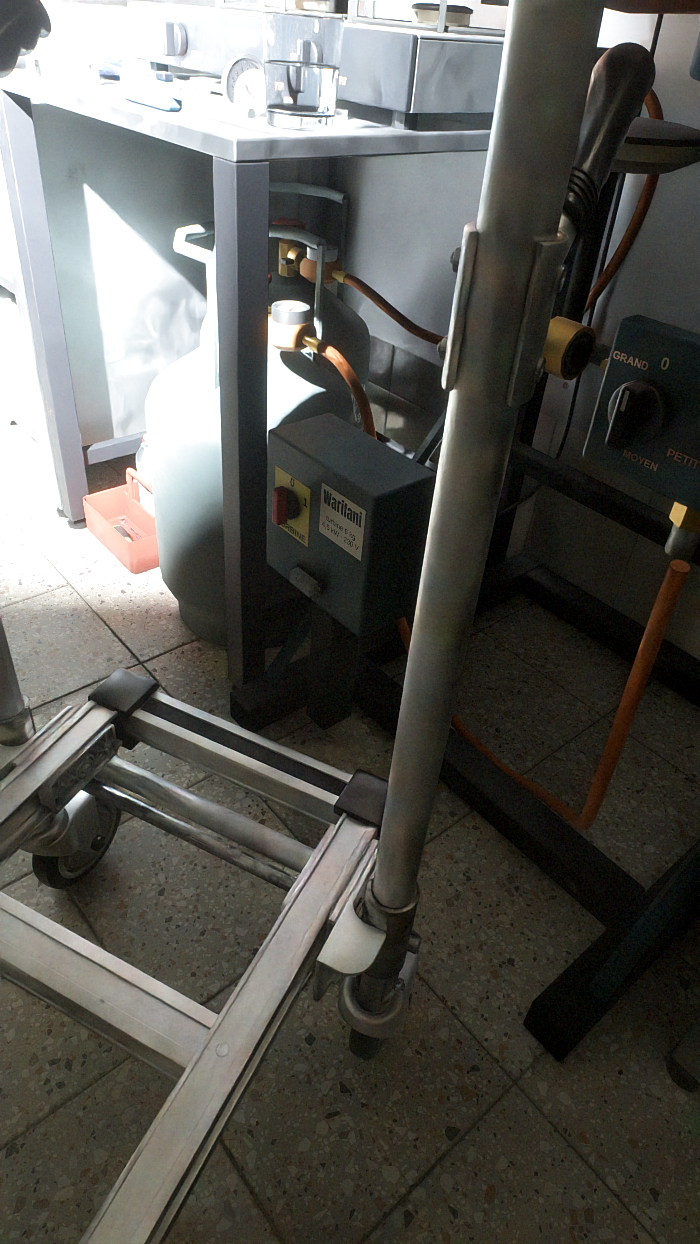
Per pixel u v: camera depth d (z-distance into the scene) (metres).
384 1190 0.690
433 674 0.428
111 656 1.212
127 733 0.766
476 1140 0.726
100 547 1.445
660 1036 0.813
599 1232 0.677
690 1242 0.676
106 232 1.313
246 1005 0.537
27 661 1.190
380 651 1.210
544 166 0.277
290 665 1.151
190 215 1.391
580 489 1.075
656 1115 0.754
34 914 0.581
